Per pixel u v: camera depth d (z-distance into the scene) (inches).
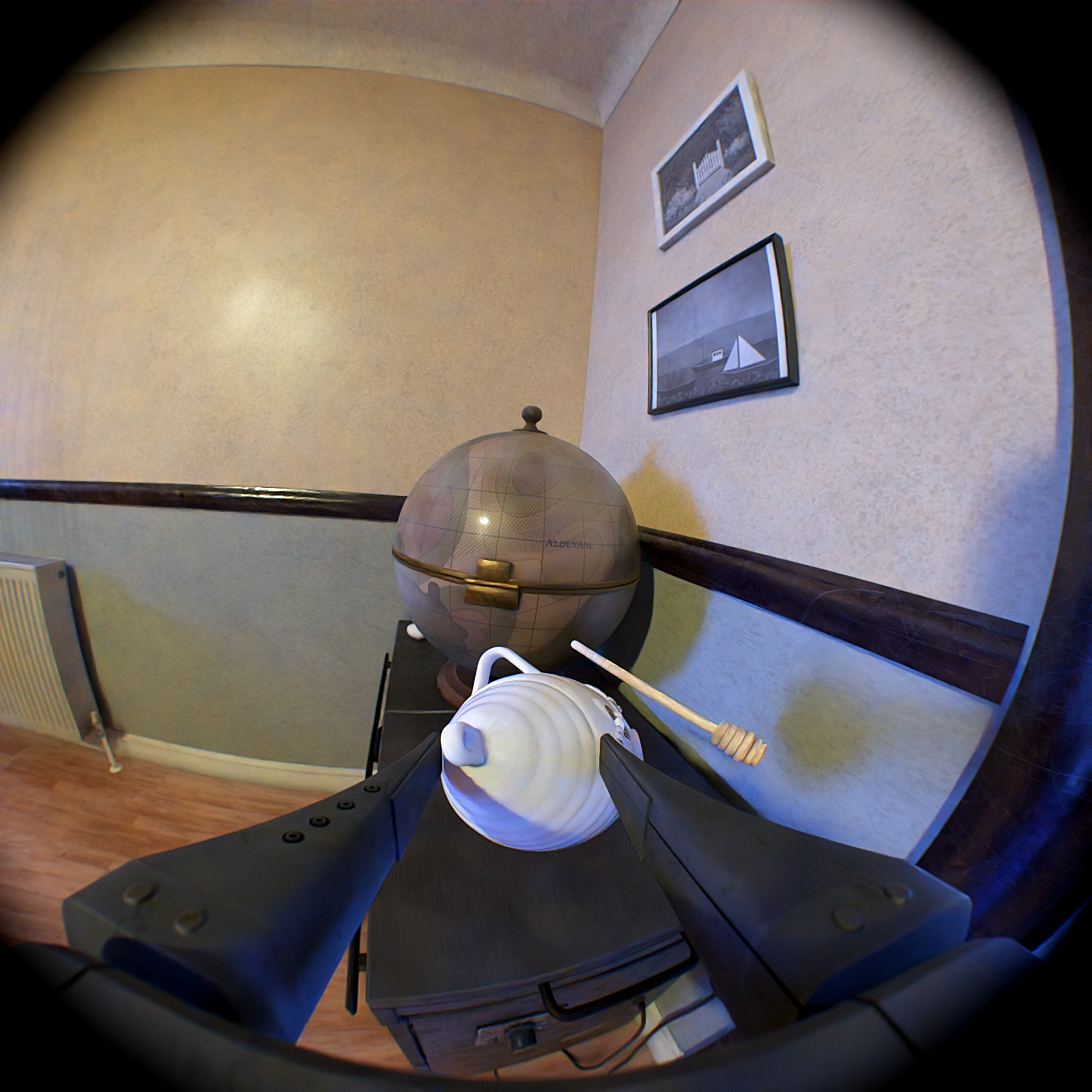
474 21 16.95
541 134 29.13
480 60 22.07
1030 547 4.44
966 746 5.28
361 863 2.18
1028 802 3.04
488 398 34.58
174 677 28.75
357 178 25.27
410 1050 6.11
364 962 6.97
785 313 12.28
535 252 32.74
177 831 21.26
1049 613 3.63
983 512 5.80
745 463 16.68
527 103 27.39
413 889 8.51
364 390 31.07
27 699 17.68
